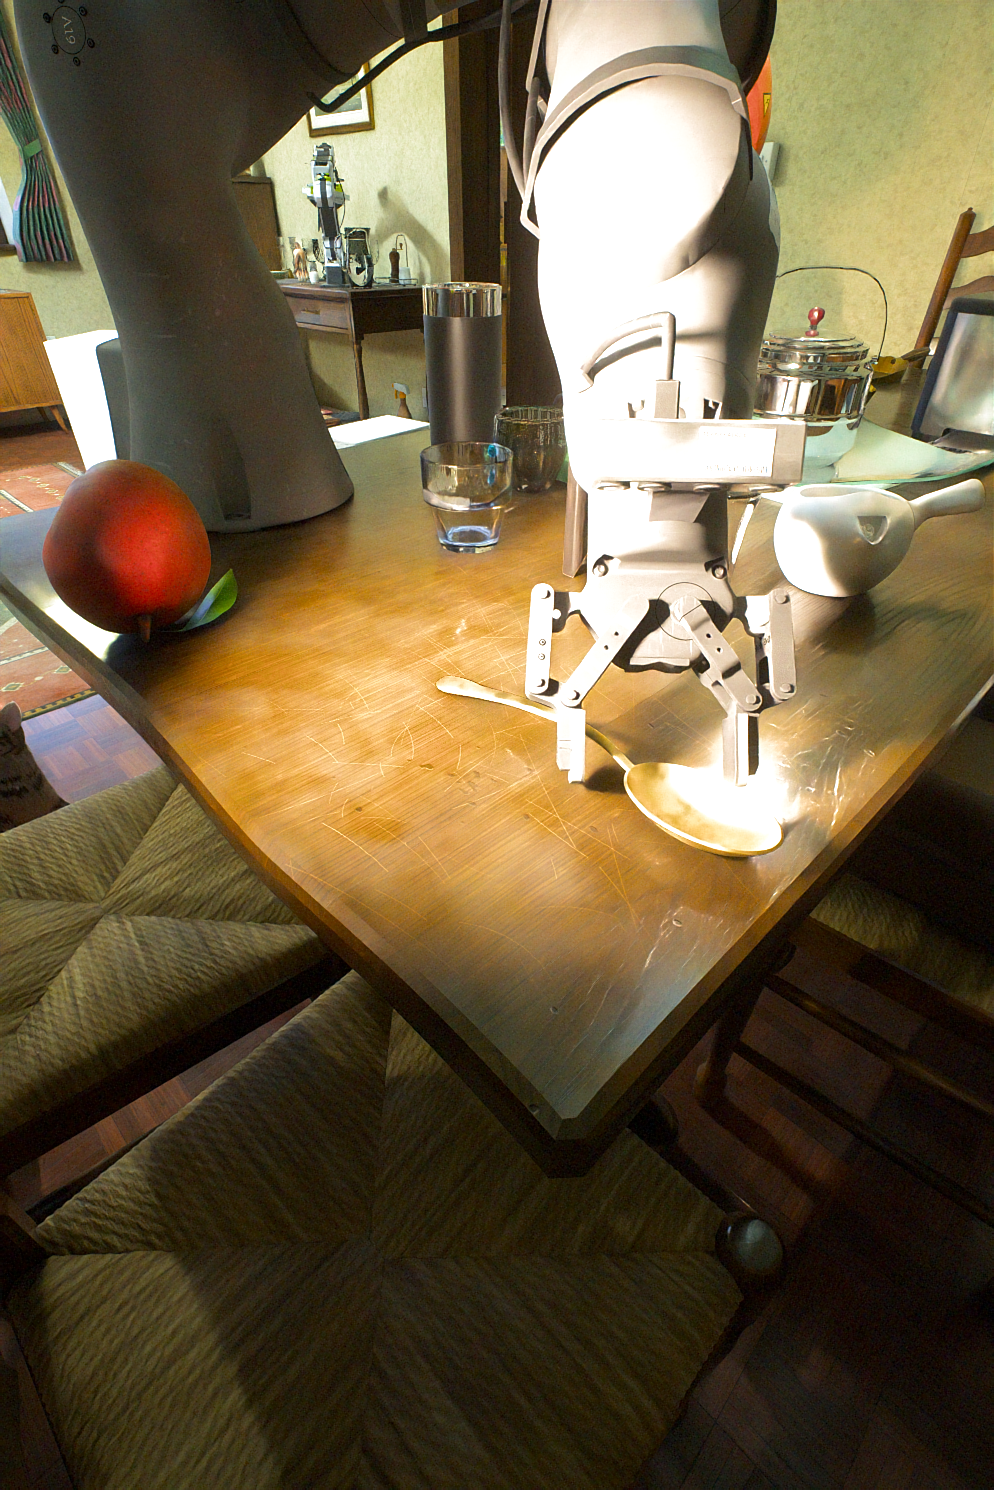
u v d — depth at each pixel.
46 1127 0.563
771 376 0.798
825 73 1.874
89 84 0.507
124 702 0.463
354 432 2.484
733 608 0.369
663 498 0.330
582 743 0.361
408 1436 0.399
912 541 0.690
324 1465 0.391
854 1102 0.998
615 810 0.369
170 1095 1.002
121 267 0.596
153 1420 0.399
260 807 0.369
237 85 0.564
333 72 0.575
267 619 0.547
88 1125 0.591
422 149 2.915
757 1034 1.082
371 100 2.983
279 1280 0.461
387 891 0.323
